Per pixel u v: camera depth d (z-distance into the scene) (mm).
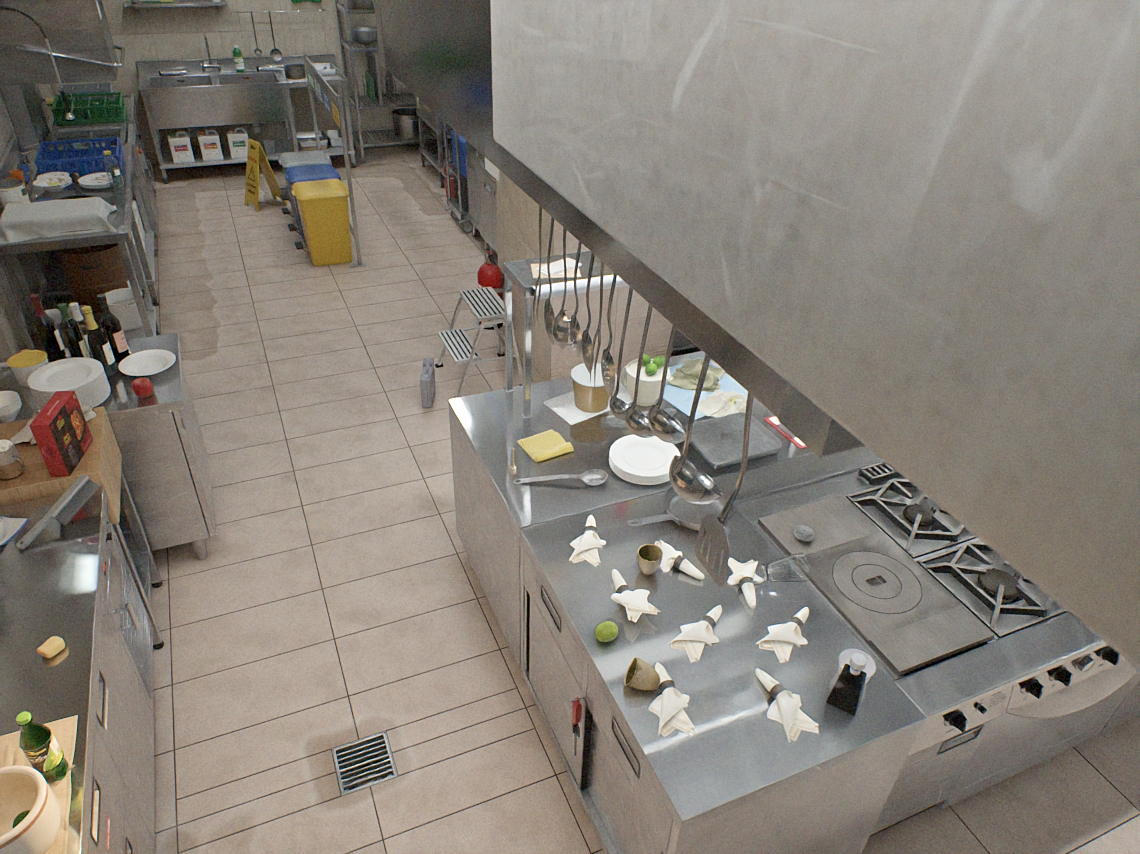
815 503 2837
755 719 2108
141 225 6262
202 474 3599
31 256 5328
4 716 2035
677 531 2702
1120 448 151
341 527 3954
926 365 190
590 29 313
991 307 171
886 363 202
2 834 1774
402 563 3766
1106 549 158
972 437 182
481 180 6411
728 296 262
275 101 7960
